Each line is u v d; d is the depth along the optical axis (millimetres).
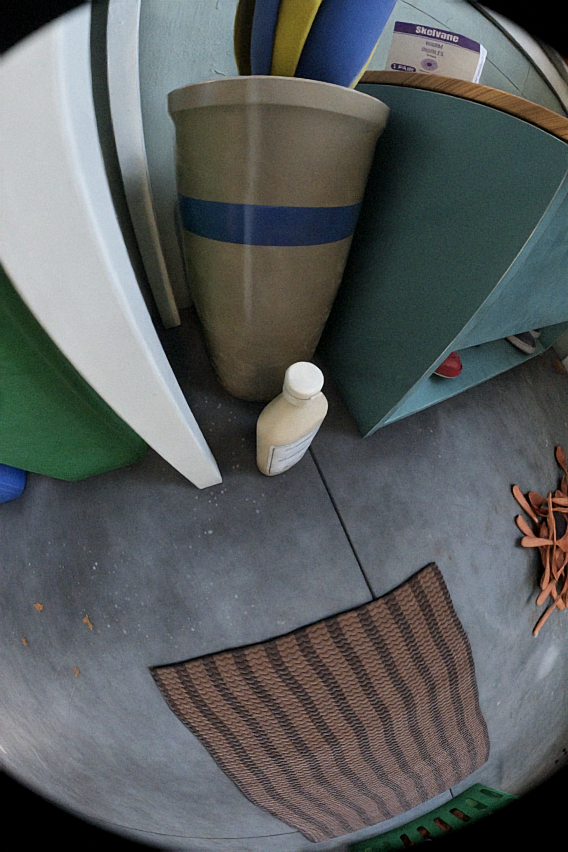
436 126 94
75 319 71
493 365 479
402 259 212
